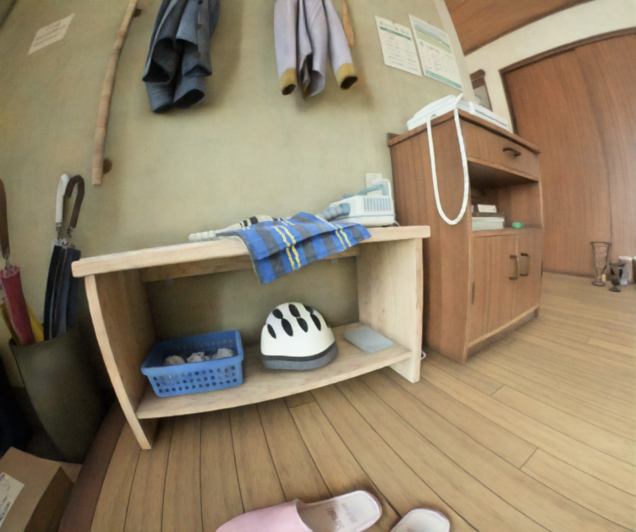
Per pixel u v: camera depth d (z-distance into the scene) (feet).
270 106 2.364
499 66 5.455
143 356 1.689
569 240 5.012
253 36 2.150
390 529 0.806
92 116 1.615
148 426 1.378
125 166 1.877
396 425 1.607
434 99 3.208
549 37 3.466
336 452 1.409
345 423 1.695
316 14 1.832
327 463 1.317
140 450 1.241
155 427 1.495
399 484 1.091
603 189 3.792
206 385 1.686
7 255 0.800
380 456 1.335
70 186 1.376
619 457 0.561
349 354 2.151
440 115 2.075
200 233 2.151
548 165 5.207
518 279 2.572
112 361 1.172
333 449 1.439
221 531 0.694
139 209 1.995
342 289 2.902
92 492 0.721
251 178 2.392
